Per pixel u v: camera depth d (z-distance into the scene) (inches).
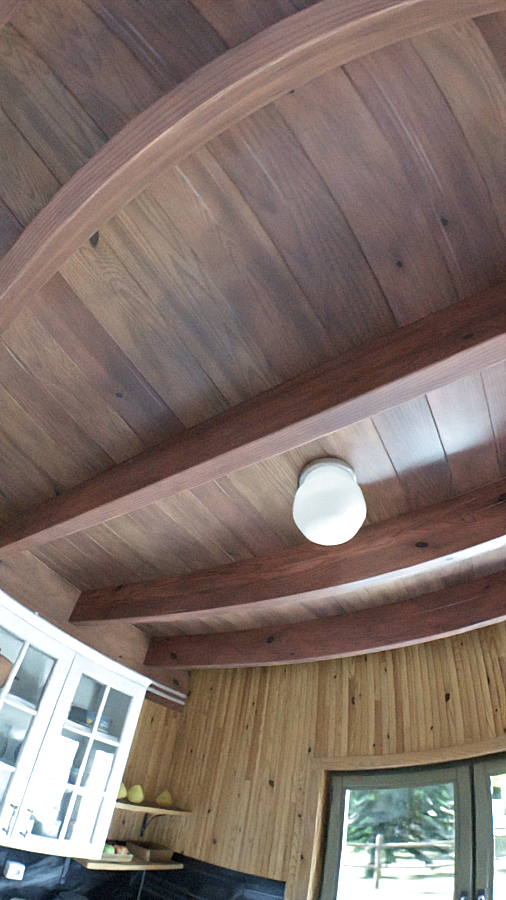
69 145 19.80
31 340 30.96
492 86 13.15
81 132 19.16
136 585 56.05
